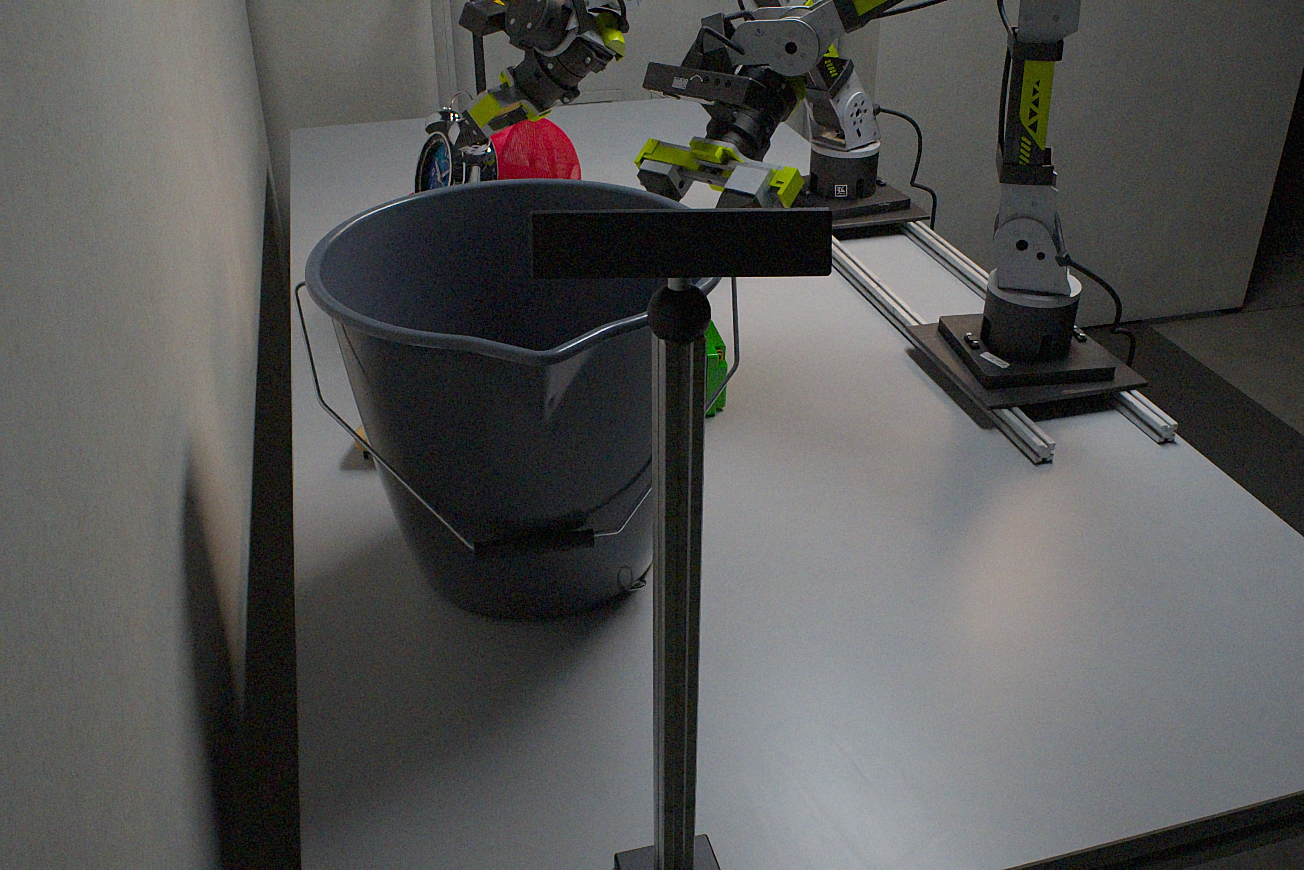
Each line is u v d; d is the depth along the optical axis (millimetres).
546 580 886
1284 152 4323
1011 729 823
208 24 1417
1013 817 756
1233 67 2734
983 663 882
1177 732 818
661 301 501
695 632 593
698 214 481
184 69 1137
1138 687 857
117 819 529
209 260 1144
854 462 1125
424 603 947
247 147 1765
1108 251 2906
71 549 520
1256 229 2993
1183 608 934
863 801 769
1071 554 997
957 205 2730
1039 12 1062
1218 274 3034
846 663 884
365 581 972
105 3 767
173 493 787
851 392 1242
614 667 882
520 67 1275
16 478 456
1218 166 2864
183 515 814
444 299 1008
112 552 595
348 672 878
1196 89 2738
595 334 744
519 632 917
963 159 2674
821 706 845
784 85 1168
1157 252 2947
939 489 1084
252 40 2165
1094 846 735
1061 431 1171
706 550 1007
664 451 534
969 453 1137
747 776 789
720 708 844
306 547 1013
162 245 878
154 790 609
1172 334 3003
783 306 1426
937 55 2530
